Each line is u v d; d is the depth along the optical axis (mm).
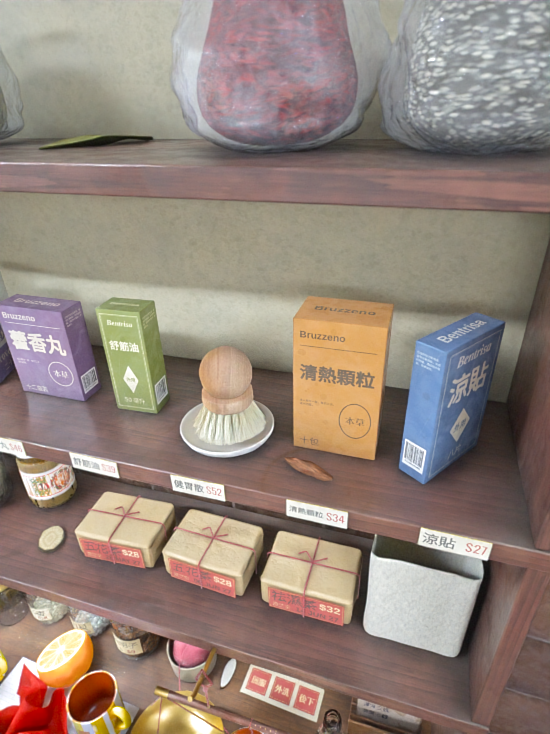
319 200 291
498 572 477
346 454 474
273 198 299
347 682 548
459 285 507
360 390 433
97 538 676
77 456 487
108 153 383
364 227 507
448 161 295
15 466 885
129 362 516
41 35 511
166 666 928
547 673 757
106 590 657
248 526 685
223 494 448
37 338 541
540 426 401
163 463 469
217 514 773
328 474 437
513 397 515
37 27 508
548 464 366
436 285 514
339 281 545
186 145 437
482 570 506
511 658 442
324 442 475
